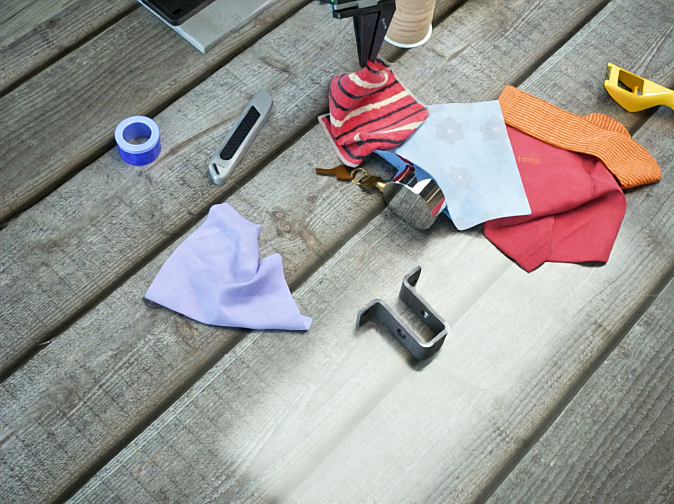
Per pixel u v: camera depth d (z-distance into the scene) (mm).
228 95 1172
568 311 1045
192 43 1207
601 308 1050
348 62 1214
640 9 1302
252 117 1136
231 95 1172
